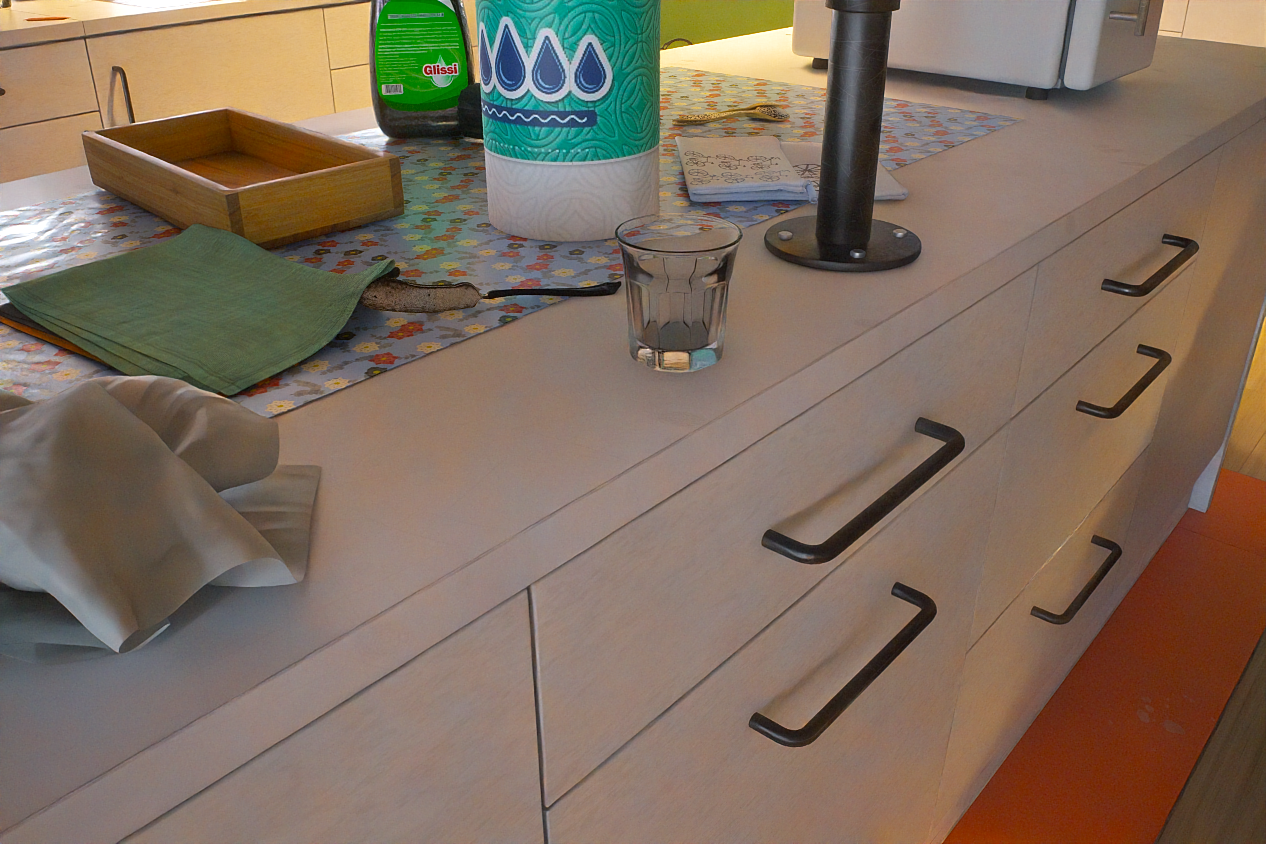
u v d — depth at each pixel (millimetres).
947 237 837
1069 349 1039
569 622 530
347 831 452
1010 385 934
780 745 789
